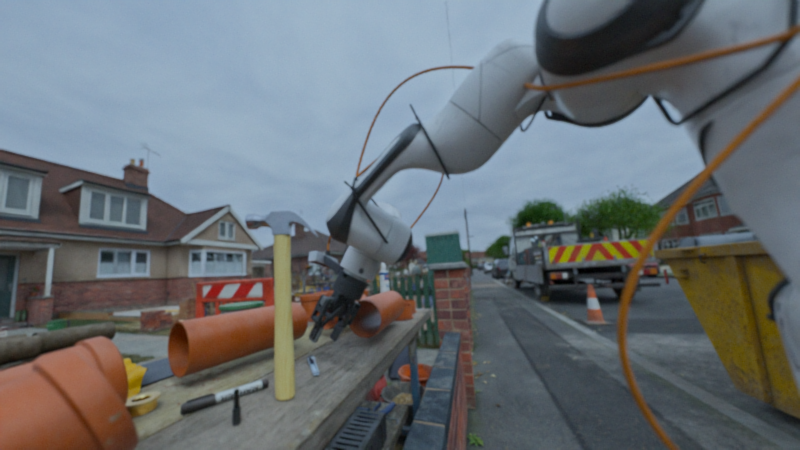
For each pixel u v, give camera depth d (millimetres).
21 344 2285
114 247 10192
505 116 329
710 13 193
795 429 1280
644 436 1329
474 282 15531
